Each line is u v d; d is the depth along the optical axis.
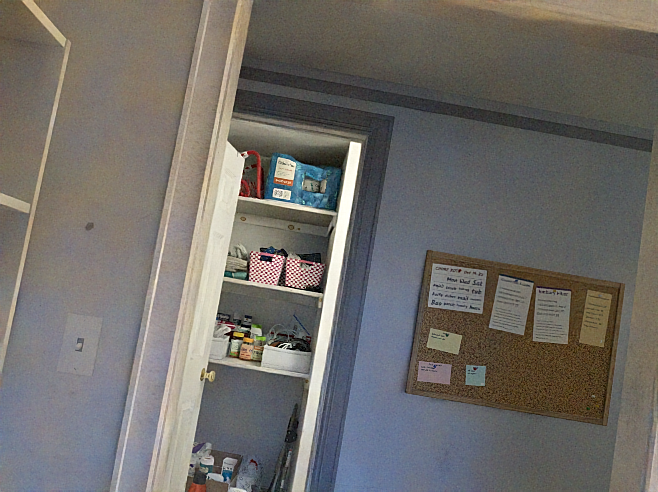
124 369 1.251
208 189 1.286
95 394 1.244
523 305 2.512
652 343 1.322
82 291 1.260
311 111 2.539
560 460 2.483
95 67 1.298
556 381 2.493
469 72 2.353
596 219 2.569
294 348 3.660
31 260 1.260
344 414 2.442
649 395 1.300
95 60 1.299
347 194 3.503
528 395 2.484
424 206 2.541
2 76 1.234
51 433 1.235
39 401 1.239
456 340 2.488
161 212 1.279
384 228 2.527
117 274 1.265
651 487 1.267
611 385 2.495
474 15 1.419
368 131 2.539
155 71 1.303
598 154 2.591
